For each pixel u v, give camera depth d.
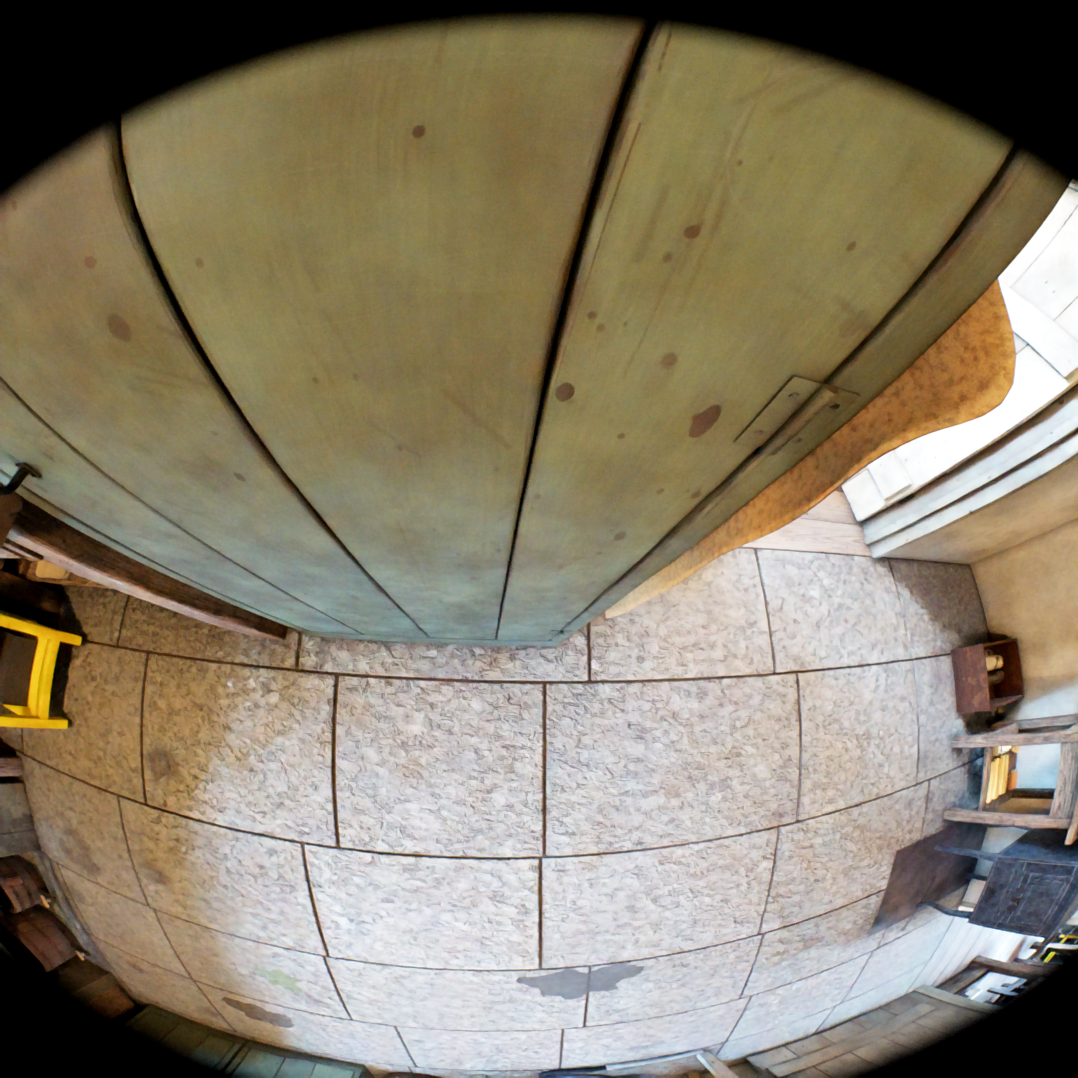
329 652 0.941
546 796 0.861
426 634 0.850
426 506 0.265
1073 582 0.814
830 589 1.180
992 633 1.188
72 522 0.250
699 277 0.095
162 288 0.075
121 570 0.403
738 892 0.754
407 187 0.060
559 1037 0.409
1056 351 0.389
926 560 1.301
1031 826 0.482
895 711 1.027
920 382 0.118
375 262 0.088
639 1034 0.414
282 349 0.122
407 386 0.152
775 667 1.058
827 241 0.069
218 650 0.897
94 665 0.802
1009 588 1.125
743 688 1.018
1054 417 0.503
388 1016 0.413
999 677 1.042
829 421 0.161
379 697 0.913
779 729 0.977
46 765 0.614
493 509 0.271
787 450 0.189
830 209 0.055
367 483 0.232
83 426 0.136
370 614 0.632
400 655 0.962
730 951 0.640
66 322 0.068
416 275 0.096
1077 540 0.794
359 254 0.084
